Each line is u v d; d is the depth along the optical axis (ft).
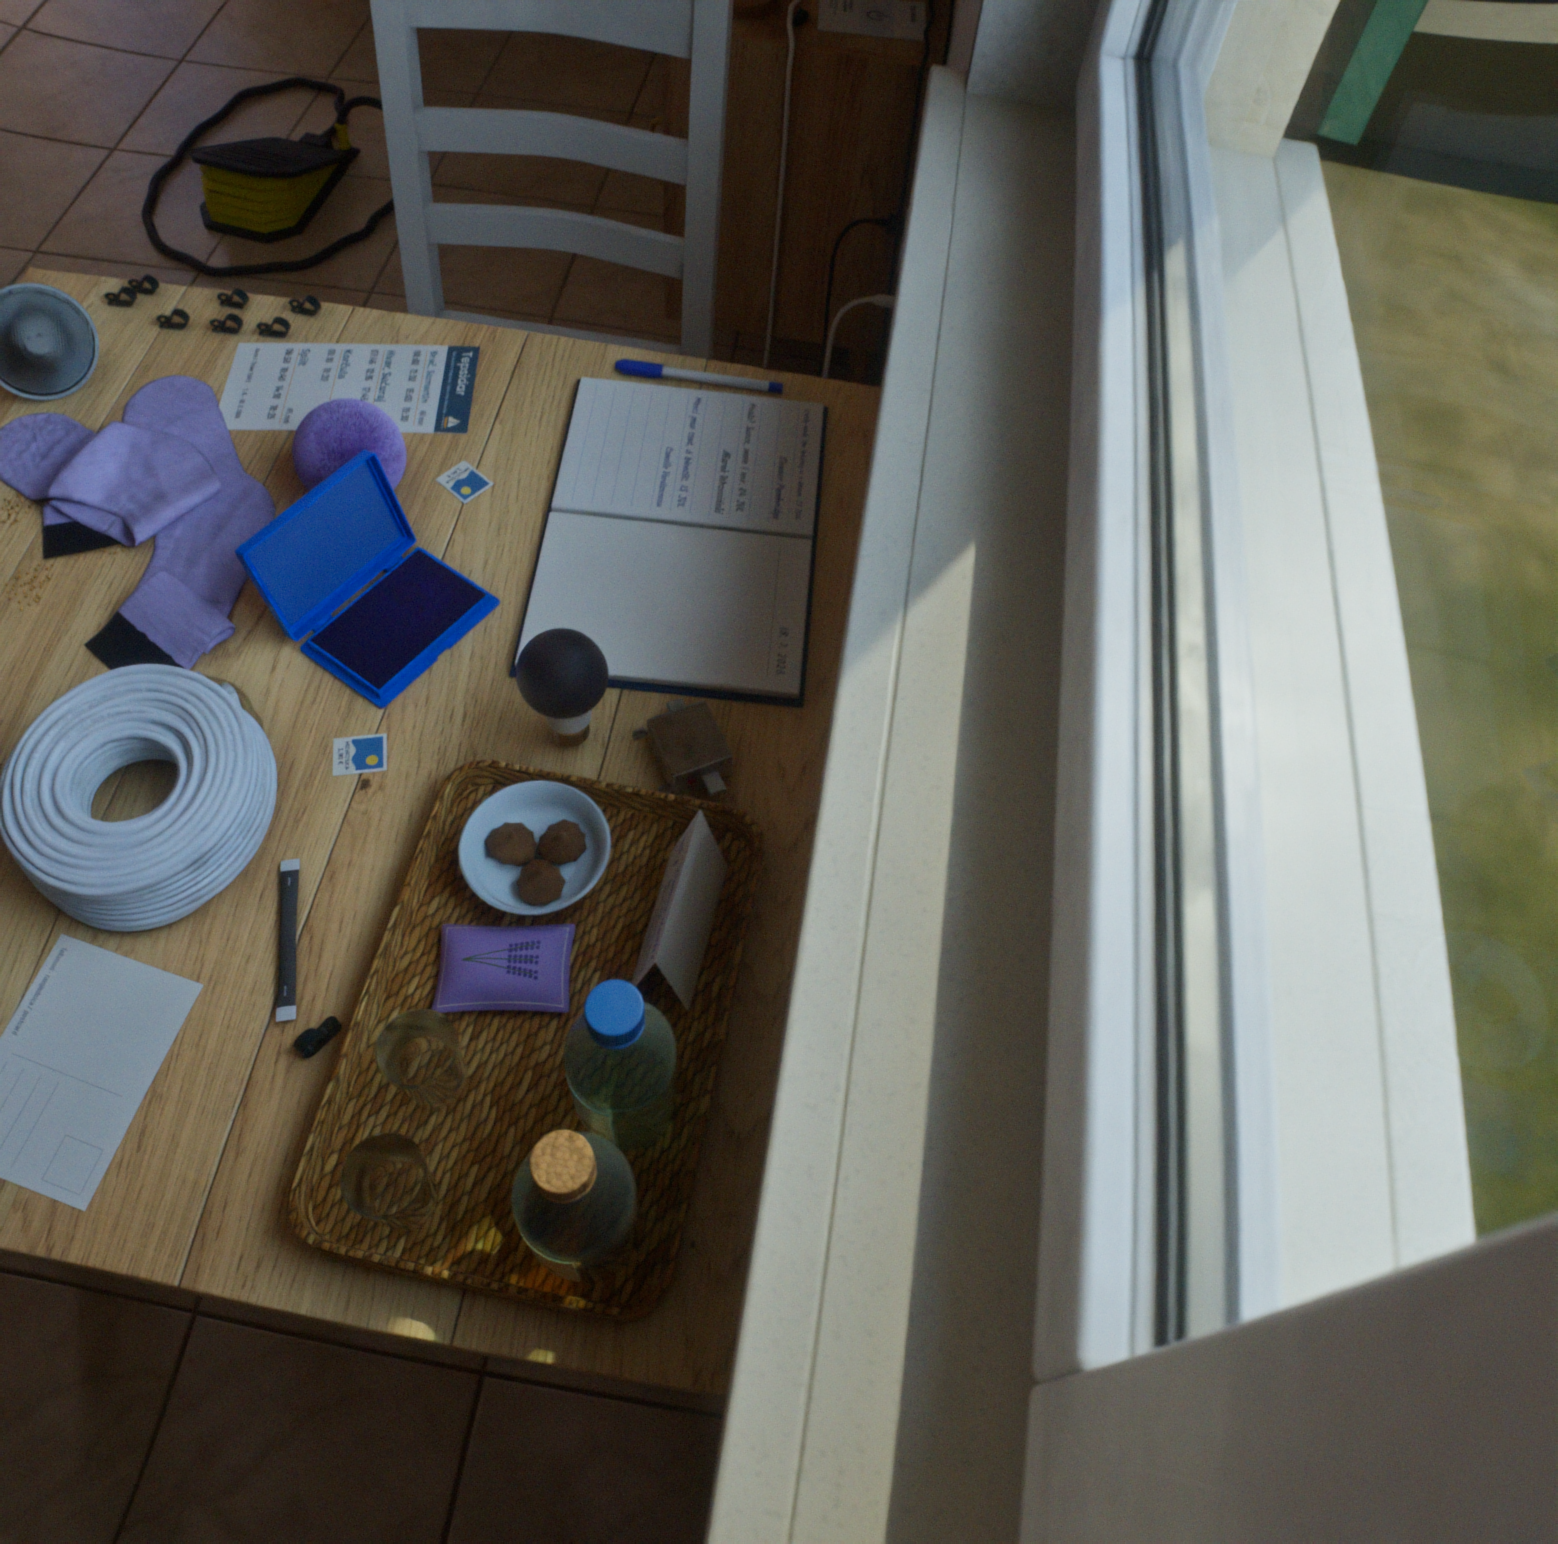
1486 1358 0.583
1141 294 2.175
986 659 2.146
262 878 2.615
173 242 7.324
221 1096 2.375
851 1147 1.700
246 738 2.581
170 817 2.469
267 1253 2.235
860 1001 1.810
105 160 7.721
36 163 7.645
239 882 2.606
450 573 3.022
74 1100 2.343
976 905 1.902
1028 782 2.023
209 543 3.052
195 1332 4.324
